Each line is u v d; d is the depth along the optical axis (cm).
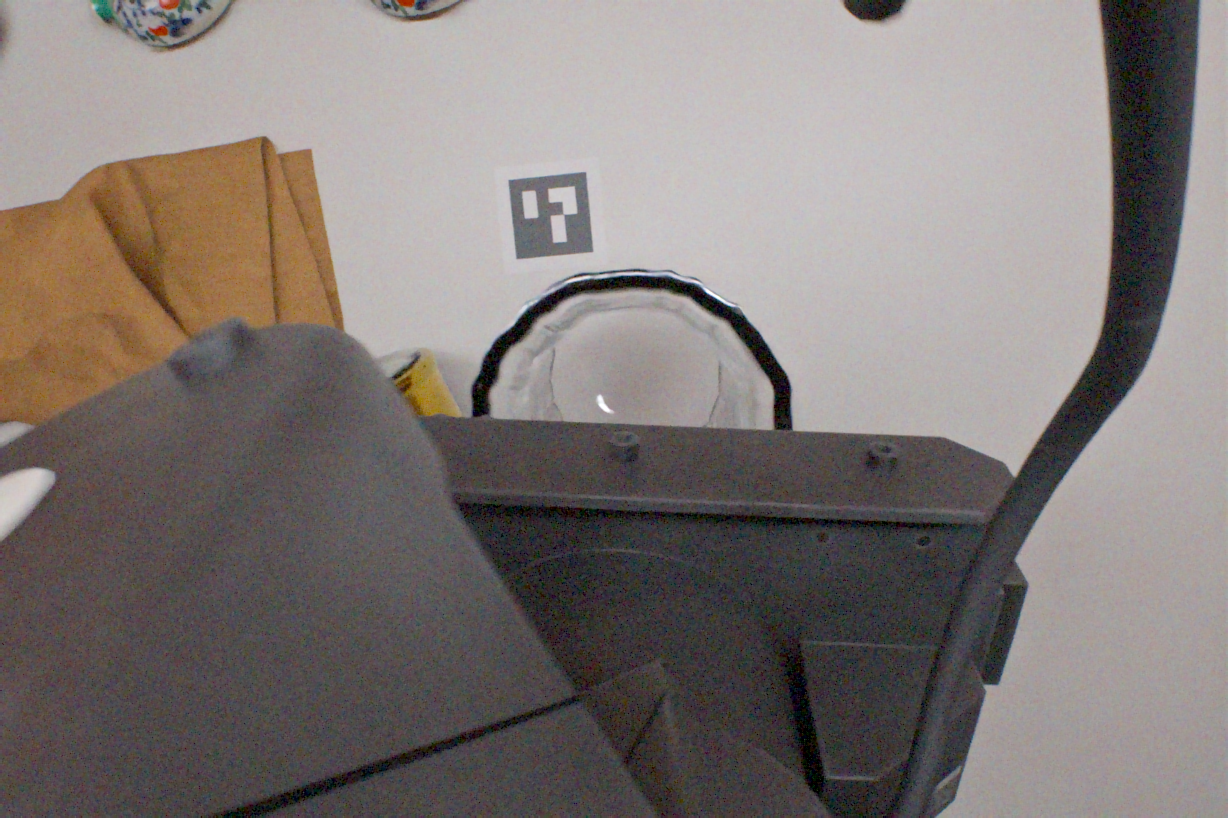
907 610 13.9
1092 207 42.9
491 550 13.7
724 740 10.4
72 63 45.7
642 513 13.2
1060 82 42.3
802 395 45.1
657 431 13.7
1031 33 42.1
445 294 45.8
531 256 45.2
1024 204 43.1
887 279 44.1
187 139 45.7
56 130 46.2
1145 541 44.8
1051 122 42.6
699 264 44.7
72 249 42.6
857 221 43.8
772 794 10.1
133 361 43.7
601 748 5.5
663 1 43.1
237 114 45.4
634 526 13.3
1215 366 43.5
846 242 44.0
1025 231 43.3
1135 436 44.2
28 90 46.0
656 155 44.1
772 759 10.6
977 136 42.9
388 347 46.4
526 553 13.7
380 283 46.0
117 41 45.3
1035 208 43.1
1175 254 5.7
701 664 11.8
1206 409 43.8
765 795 10.1
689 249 44.6
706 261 44.6
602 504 12.1
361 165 45.2
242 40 44.9
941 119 42.9
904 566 13.5
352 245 45.8
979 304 43.9
